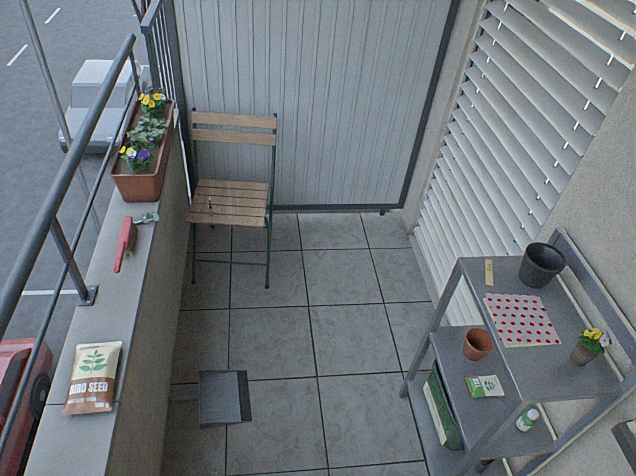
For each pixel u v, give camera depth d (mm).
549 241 1399
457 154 2165
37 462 1067
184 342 2154
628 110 1119
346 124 2429
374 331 2278
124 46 1906
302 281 2480
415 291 2485
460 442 1641
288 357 2138
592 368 1156
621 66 1230
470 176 2041
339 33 2085
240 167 2551
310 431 1893
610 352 1195
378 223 2863
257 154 2507
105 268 1514
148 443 1559
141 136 1777
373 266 2598
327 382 2059
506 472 1668
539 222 1525
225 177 2594
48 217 1145
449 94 2165
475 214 1974
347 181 2702
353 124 2433
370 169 2651
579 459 1314
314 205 2796
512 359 1160
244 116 2153
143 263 1542
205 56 2098
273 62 2151
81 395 1158
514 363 1152
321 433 1890
